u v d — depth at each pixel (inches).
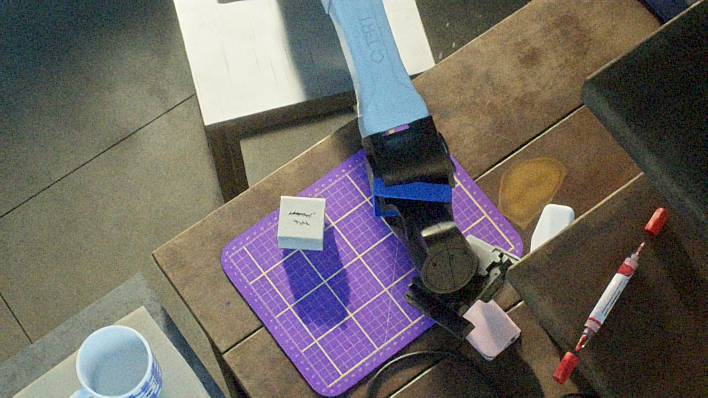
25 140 94.80
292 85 64.36
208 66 64.69
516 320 57.82
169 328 59.12
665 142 26.39
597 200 59.96
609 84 26.85
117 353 58.33
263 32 65.43
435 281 49.23
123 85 96.52
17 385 58.07
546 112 61.57
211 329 57.51
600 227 39.88
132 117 95.57
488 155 60.73
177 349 58.76
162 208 92.99
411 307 57.87
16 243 91.89
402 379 56.78
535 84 62.10
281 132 95.27
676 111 26.64
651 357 38.40
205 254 58.78
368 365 56.88
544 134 61.15
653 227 39.44
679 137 26.43
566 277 39.28
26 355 58.58
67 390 58.00
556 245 39.65
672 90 26.82
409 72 64.70
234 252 58.71
